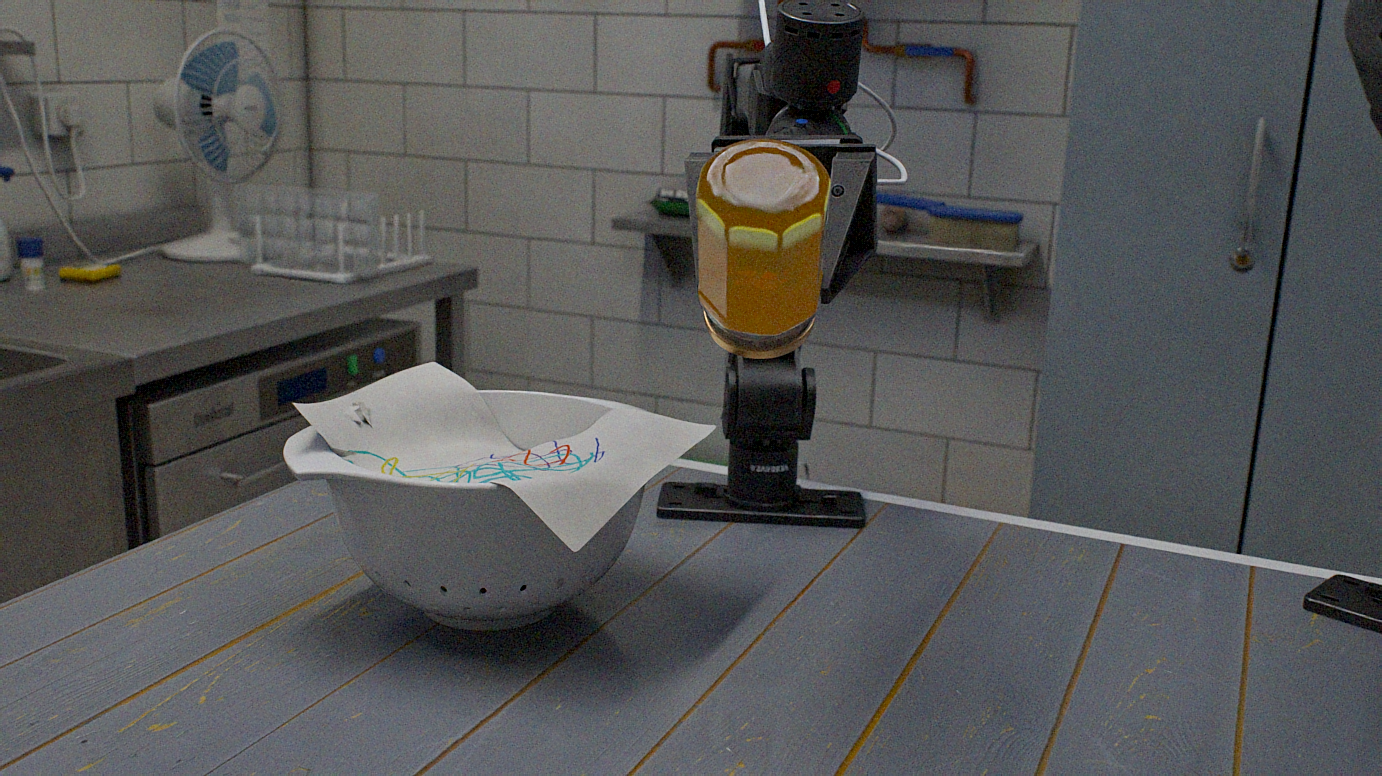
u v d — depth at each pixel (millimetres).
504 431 1072
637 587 1022
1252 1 1671
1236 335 1769
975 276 2333
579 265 2644
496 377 2785
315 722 805
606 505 857
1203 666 919
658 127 2509
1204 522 1842
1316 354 1735
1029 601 1020
